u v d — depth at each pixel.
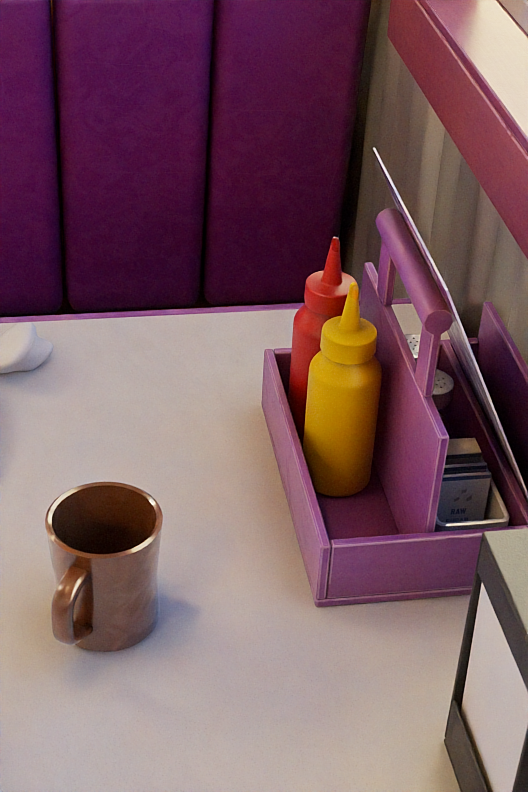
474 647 0.847
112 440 1.167
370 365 1.047
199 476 1.132
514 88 1.231
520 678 0.760
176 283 1.844
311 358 1.109
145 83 1.616
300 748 0.904
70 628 0.911
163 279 1.836
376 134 1.717
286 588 1.028
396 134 1.594
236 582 1.031
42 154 1.666
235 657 0.968
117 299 1.849
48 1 1.537
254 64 1.620
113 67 1.594
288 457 1.090
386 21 1.632
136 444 1.164
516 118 1.177
